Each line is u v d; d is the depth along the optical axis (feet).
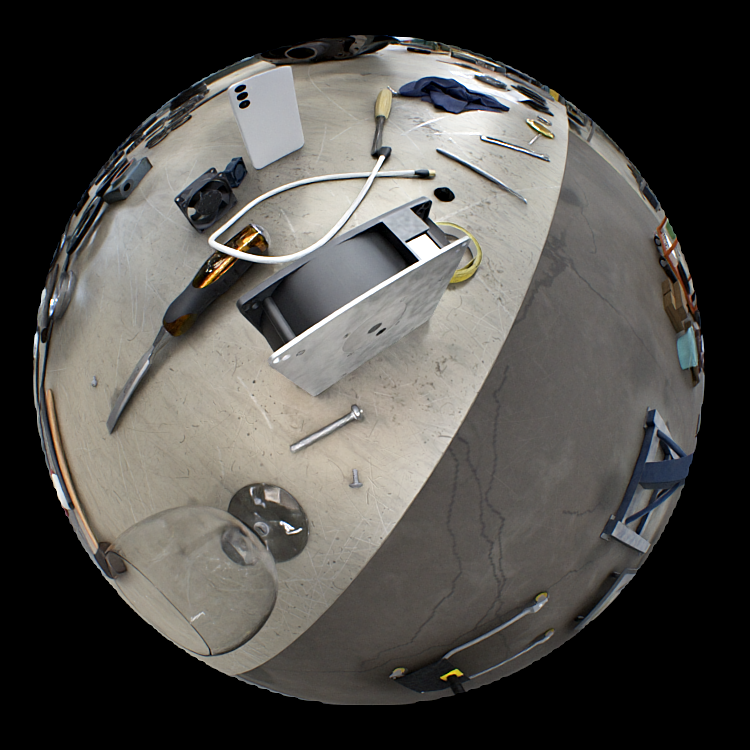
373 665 2.603
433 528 3.167
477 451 3.363
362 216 0.924
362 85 1.218
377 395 0.799
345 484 0.750
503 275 0.882
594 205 4.411
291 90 0.669
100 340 0.834
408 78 1.282
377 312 0.519
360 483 0.724
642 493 2.828
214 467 0.751
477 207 0.945
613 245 4.161
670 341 3.746
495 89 1.358
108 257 0.927
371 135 1.041
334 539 0.716
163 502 0.719
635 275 4.035
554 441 3.374
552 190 0.999
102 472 0.722
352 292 0.431
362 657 2.661
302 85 1.247
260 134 0.816
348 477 0.754
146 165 1.013
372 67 1.369
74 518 0.614
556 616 2.649
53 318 0.760
